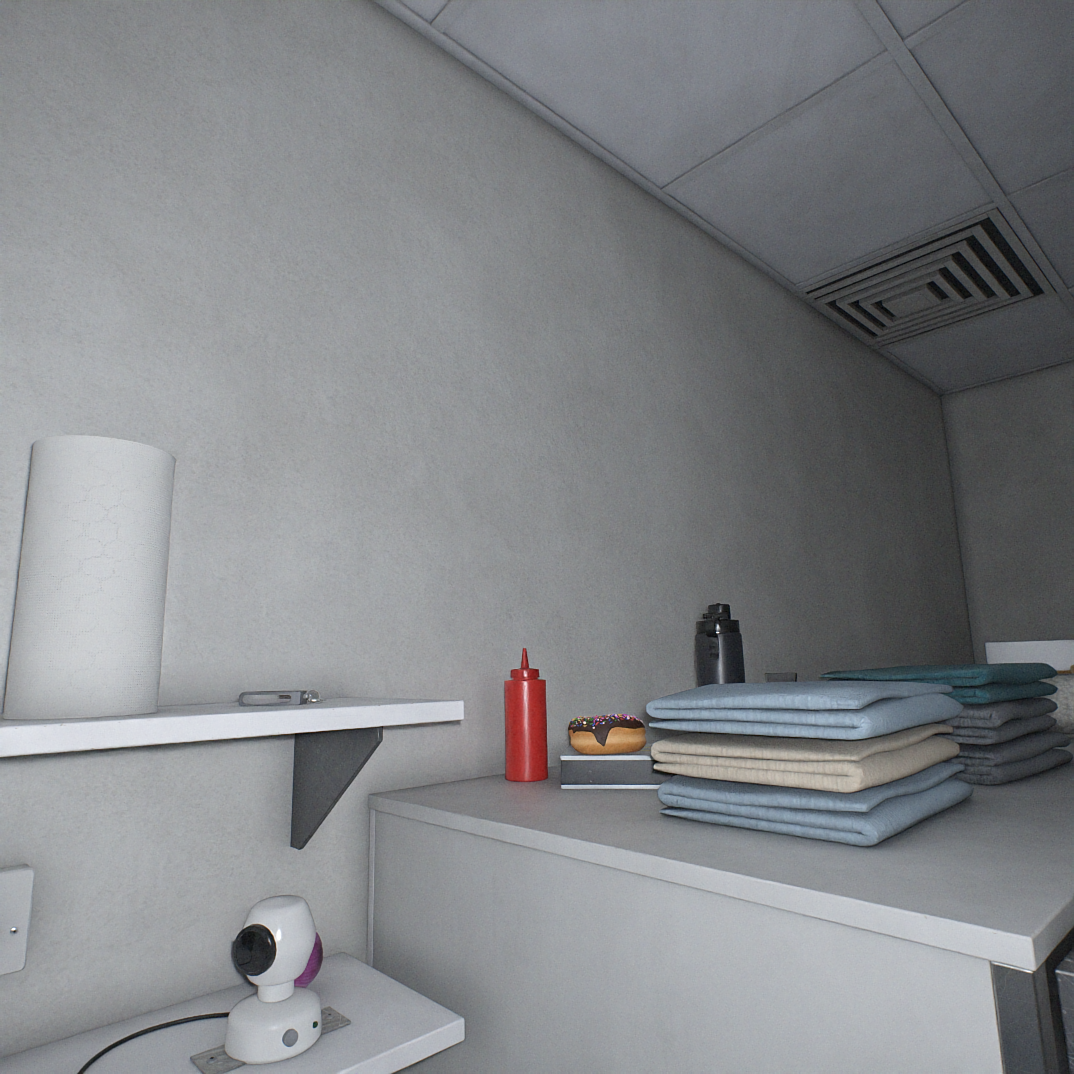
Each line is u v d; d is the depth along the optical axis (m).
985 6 1.150
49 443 0.594
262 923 0.647
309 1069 0.606
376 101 1.087
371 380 1.008
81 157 0.790
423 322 1.087
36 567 0.577
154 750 0.755
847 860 0.559
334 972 0.801
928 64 1.260
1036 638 2.515
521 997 0.680
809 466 1.929
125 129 0.826
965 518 2.720
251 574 0.852
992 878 0.505
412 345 1.067
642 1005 0.581
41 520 0.583
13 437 0.710
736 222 1.699
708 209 1.648
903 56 1.235
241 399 0.875
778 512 1.772
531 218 1.293
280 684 0.857
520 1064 0.672
